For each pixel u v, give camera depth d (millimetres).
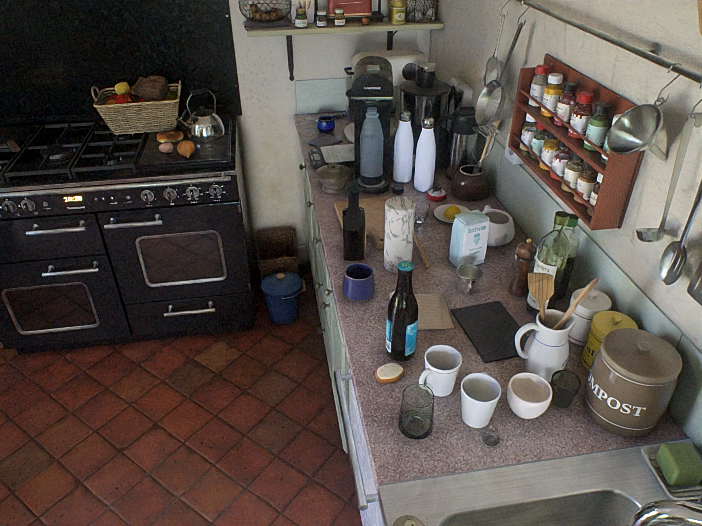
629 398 1078
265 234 3015
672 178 1053
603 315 1271
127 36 2390
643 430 1123
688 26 1042
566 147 1432
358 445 1679
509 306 1490
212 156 2175
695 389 1107
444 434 1150
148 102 2276
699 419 1103
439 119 2017
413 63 2258
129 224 2150
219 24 2422
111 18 2342
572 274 1531
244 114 2665
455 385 1260
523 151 1641
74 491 2015
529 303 1449
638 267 1256
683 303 1126
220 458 2129
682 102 1076
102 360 2560
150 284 2378
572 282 1535
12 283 2270
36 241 2184
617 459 1098
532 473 1074
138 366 2527
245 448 2162
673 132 1107
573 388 1251
